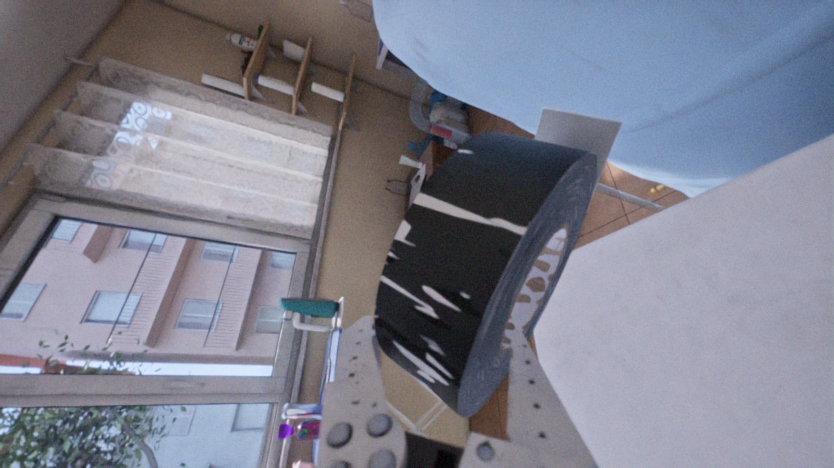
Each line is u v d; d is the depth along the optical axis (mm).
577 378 280
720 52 220
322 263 1783
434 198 110
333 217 1939
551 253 170
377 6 325
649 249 244
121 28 1870
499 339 124
